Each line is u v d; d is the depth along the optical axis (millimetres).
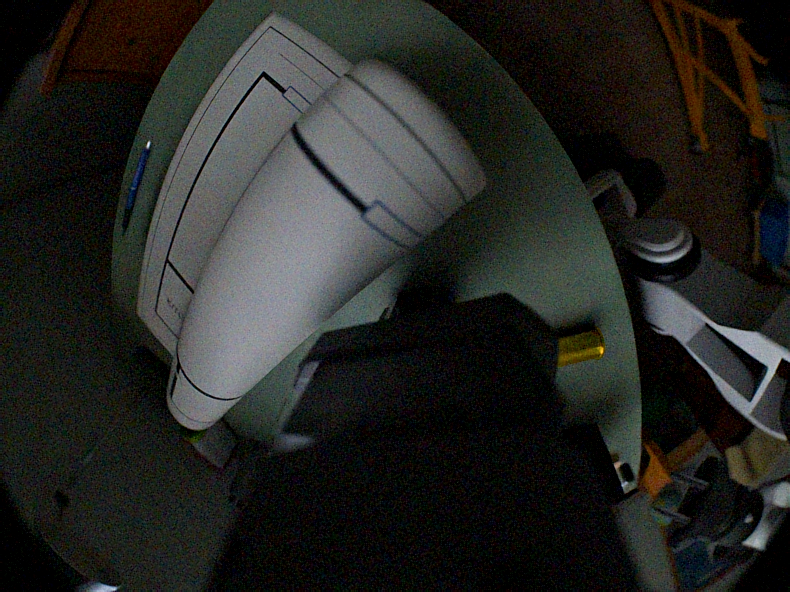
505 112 115
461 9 472
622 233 308
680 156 542
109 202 406
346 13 87
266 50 99
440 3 467
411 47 100
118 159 427
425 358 79
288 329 124
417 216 93
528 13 430
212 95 114
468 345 79
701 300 162
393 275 173
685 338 207
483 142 126
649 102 479
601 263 150
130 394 314
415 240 109
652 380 1168
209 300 113
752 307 81
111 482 161
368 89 65
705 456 592
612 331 176
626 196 452
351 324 196
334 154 75
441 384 65
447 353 79
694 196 602
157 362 273
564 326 178
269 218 88
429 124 68
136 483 212
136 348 284
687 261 197
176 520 231
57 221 209
